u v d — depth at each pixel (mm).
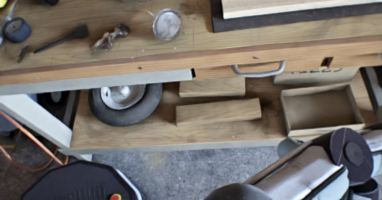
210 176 1416
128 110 1306
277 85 1332
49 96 1652
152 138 1303
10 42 778
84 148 1335
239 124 1269
